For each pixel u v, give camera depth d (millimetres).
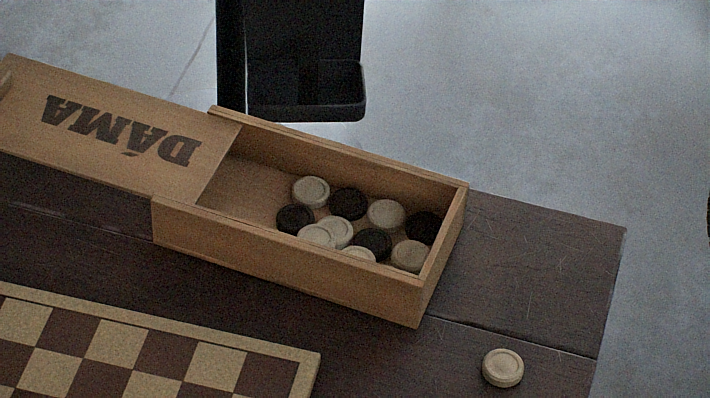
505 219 1140
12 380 1007
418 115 2273
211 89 2271
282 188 1143
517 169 2208
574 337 1068
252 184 1145
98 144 1113
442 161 2211
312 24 1761
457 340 1062
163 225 1088
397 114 2272
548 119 2280
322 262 1052
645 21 2441
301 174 1151
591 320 1079
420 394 1030
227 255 1085
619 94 2324
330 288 1069
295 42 1779
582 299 1092
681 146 2255
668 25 2438
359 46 1790
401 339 1060
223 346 1034
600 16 2444
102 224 1118
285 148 1138
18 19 2373
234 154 1163
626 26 2431
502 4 2453
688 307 2050
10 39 2342
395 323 1069
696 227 2148
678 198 2184
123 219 1122
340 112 1754
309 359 1030
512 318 1077
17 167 1152
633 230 2139
